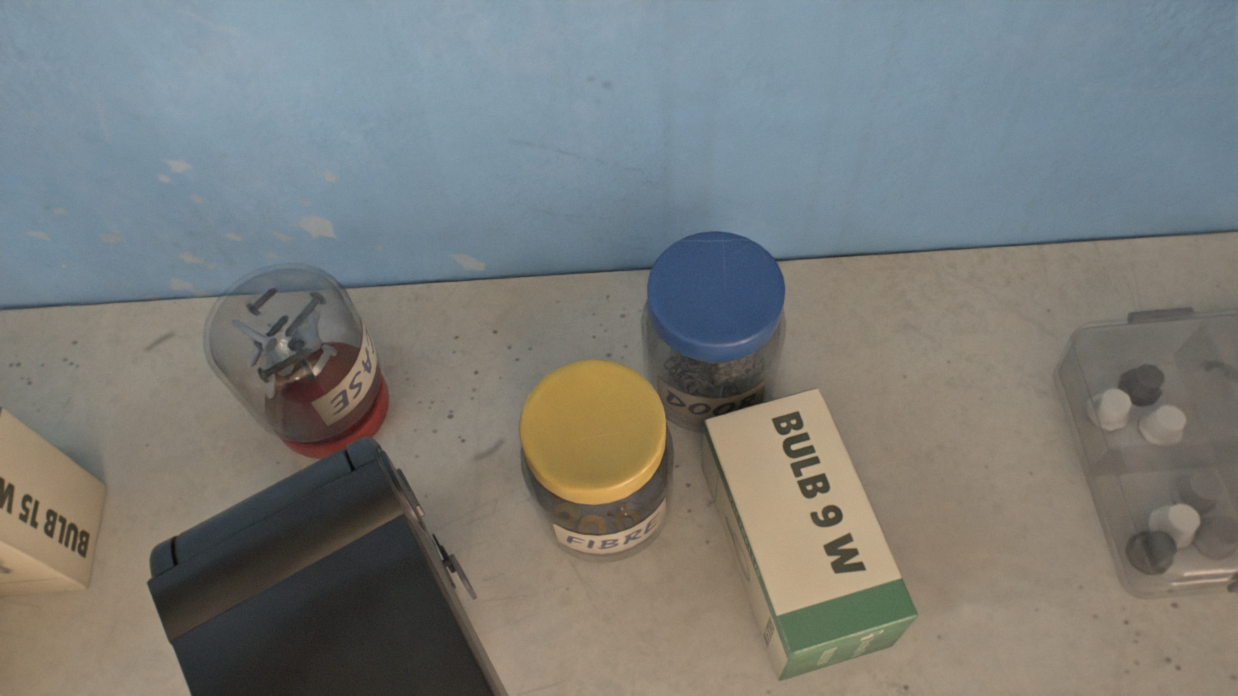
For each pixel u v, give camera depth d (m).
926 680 0.389
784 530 0.370
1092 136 0.419
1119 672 0.386
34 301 0.499
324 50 0.362
